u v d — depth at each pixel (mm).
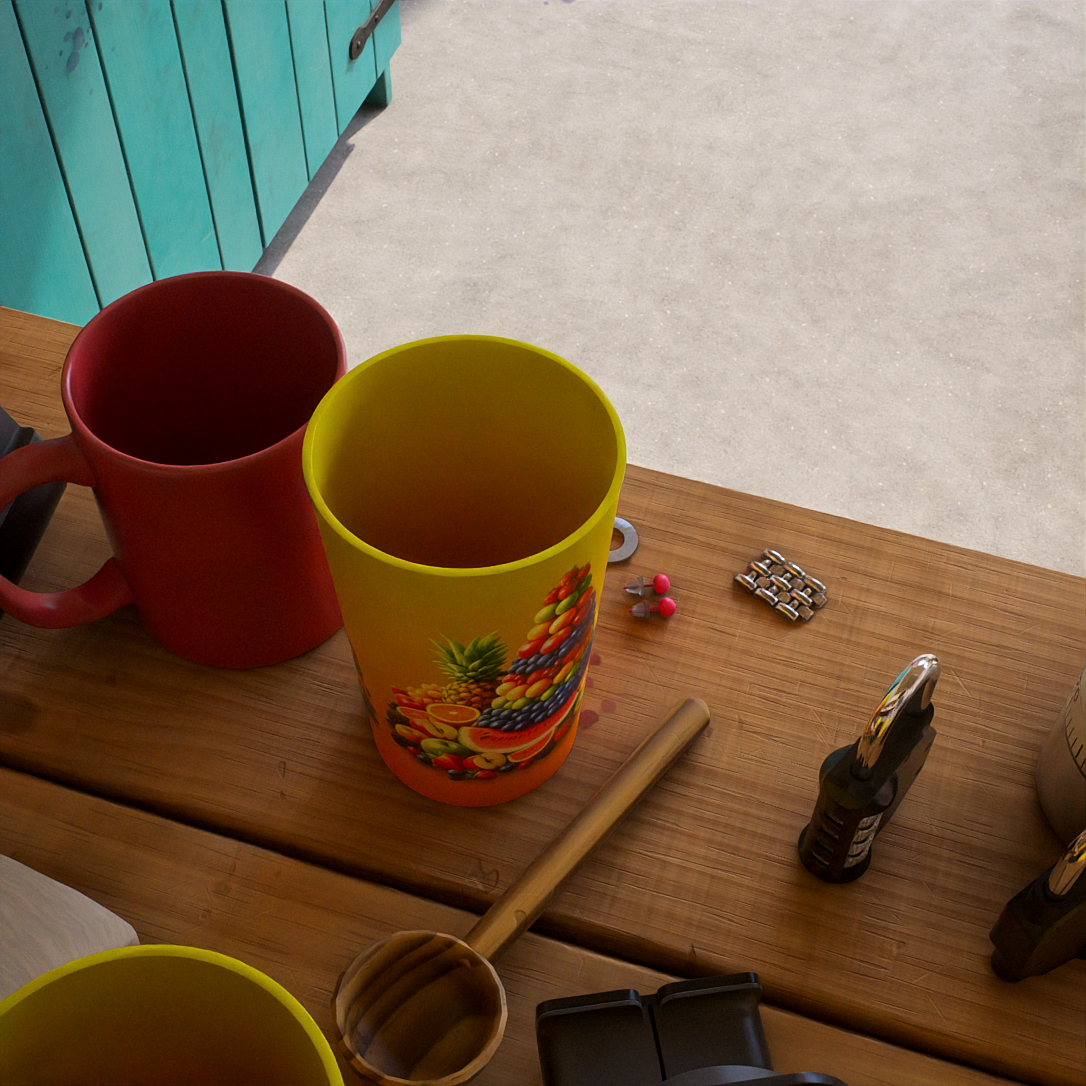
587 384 396
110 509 444
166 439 504
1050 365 1765
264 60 1604
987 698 487
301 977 427
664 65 2118
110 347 460
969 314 1816
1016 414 1717
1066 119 2054
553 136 2017
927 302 1828
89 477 438
